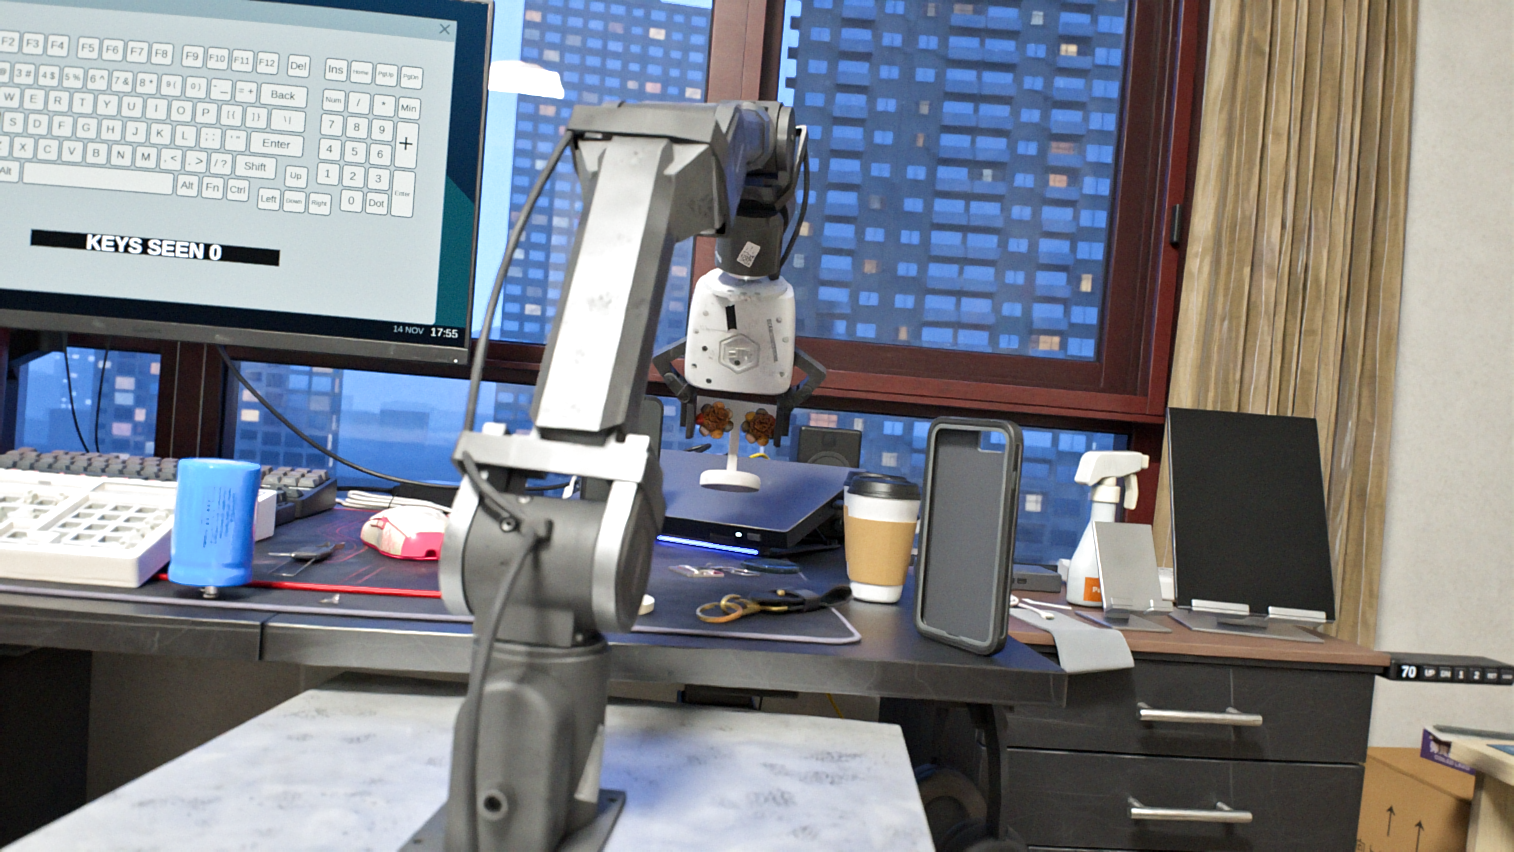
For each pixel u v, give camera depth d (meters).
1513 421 1.733
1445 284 1.715
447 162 1.237
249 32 1.212
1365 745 1.125
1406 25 1.590
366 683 0.712
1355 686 1.122
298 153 1.222
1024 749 1.092
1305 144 1.600
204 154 1.212
